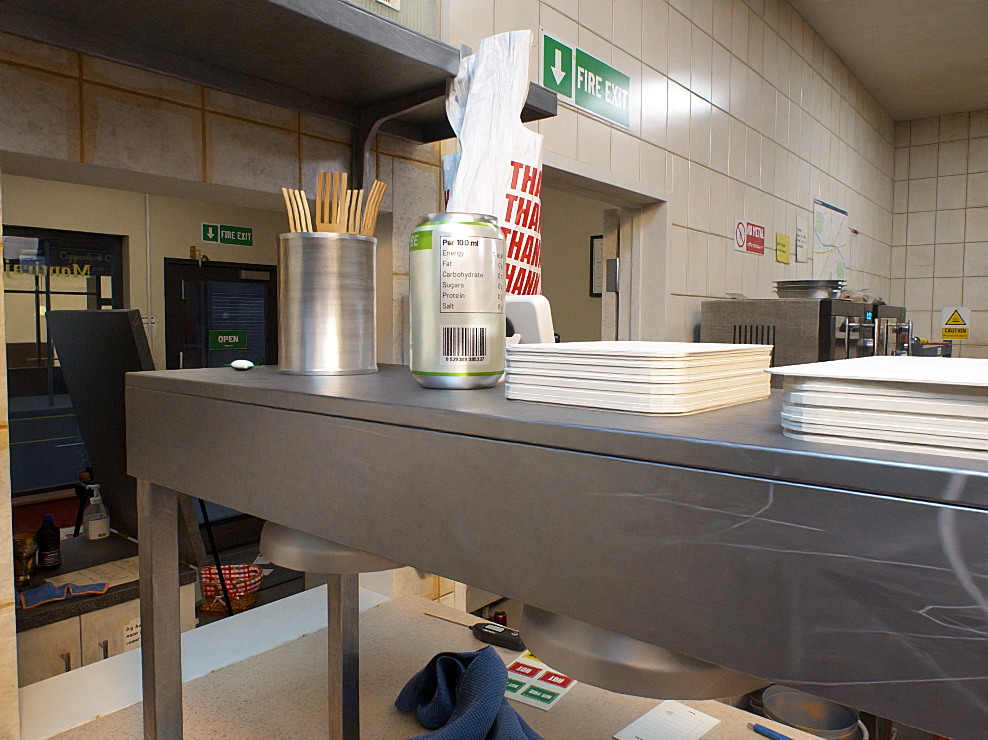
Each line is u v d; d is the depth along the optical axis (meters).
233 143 0.989
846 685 0.245
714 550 0.274
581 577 0.314
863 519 0.240
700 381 0.357
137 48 0.866
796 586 0.255
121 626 1.979
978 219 4.159
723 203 2.341
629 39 1.823
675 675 0.349
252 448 0.478
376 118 1.114
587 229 3.948
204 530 4.987
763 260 2.657
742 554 0.267
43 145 0.808
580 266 3.987
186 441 0.535
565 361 0.375
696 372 0.353
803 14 2.875
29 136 0.797
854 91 3.596
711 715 0.893
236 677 0.979
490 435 0.344
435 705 0.858
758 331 2.004
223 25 0.816
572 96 1.626
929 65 3.426
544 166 1.574
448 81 0.916
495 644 1.080
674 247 2.072
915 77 3.596
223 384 0.499
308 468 0.438
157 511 0.600
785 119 2.788
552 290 4.114
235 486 0.493
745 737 0.845
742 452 0.266
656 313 2.058
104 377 2.175
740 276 2.483
